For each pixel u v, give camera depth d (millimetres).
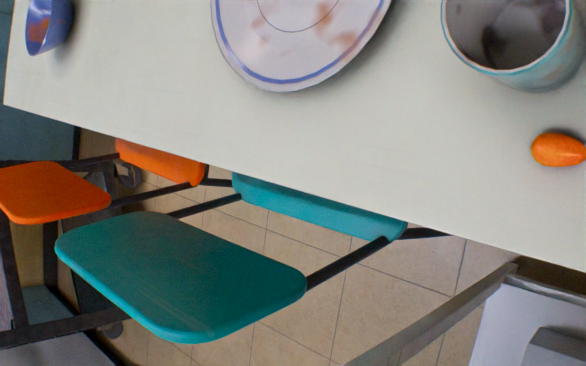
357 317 1329
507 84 303
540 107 321
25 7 1041
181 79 597
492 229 349
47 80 917
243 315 493
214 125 556
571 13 223
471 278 1106
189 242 679
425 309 1189
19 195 882
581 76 299
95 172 1940
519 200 334
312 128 461
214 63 554
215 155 557
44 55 933
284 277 581
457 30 286
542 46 311
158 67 632
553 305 841
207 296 529
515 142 335
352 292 1338
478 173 355
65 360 2041
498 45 333
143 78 658
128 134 689
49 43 794
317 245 1416
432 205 382
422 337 614
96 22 762
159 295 525
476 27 314
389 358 543
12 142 2131
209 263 613
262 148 506
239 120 528
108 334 2157
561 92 310
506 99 338
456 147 366
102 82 744
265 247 1558
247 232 1611
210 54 558
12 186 929
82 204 862
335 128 443
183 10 593
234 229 1654
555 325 838
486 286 837
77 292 2137
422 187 387
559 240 315
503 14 329
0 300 1543
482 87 350
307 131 465
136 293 527
